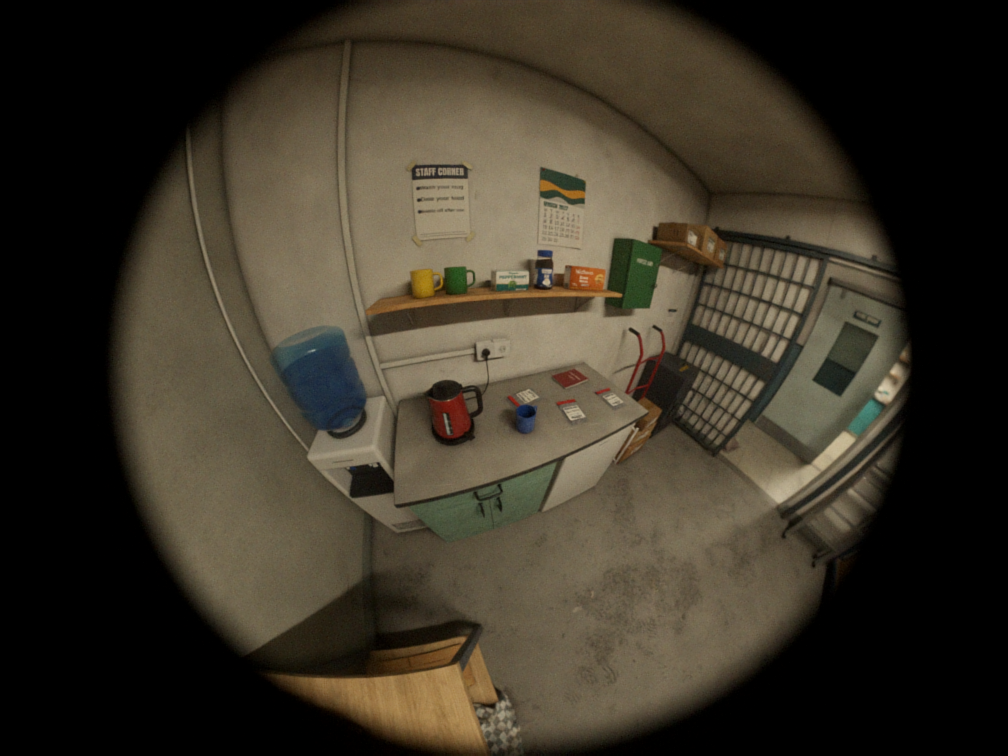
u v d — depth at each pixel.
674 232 0.835
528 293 0.688
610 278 1.018
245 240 0.322
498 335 0.956
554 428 0.789
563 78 0.380
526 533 1.045
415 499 0.501
